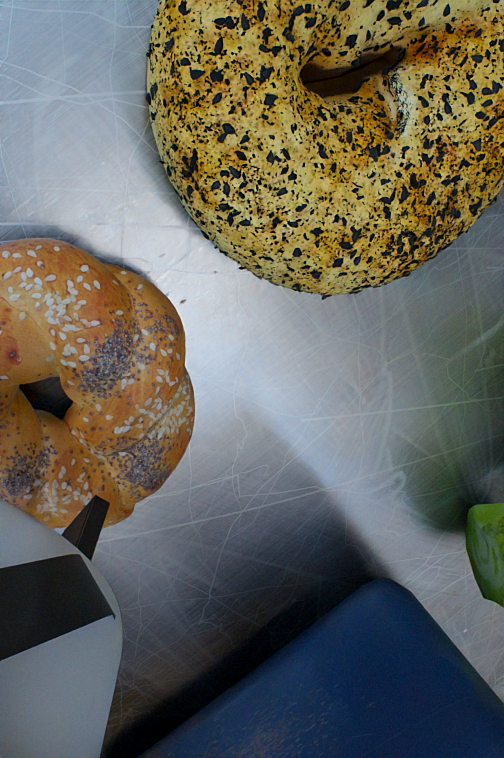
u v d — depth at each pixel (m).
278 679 0.218
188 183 0.135
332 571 0.250
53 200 0.152
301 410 0.208
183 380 0.171
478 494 0.262
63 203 0.153
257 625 0.248
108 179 0.154
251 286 0.181
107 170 0.153
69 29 0.136
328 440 0.218
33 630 0.080
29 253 0.138
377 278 0.158
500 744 0.163
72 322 0.139
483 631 0.314
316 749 0.190
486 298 0.215
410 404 0.225
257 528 0.225
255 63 0.119
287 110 0.125
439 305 0.209
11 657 0.080
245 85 0.120
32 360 0.141
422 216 0.148
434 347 0.217
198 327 0.181
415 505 0.250
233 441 0.204
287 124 0.126
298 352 0.197
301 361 0.199
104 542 0.203
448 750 0.168
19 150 0.144
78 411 0.157
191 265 0.172
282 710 0.208
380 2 0.128
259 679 0.224
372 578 0.261
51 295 0.137
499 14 0.135
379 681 0.196
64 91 0.142
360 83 0.146
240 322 0.185
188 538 0.215
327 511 0.234
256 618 0.246
